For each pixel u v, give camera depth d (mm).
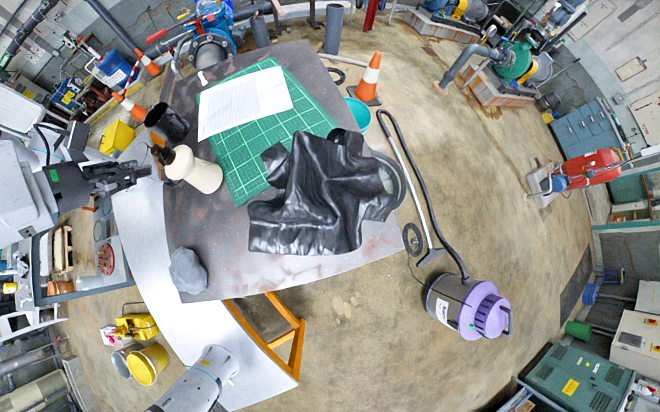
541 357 652
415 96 1274
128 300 905
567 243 972
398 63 1374
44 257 612
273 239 329
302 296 970
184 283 267
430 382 794
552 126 1250
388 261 1009
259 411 757
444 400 734
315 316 944
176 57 543
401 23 1628
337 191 320
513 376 690
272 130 377
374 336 909
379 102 1222
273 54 444
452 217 1059
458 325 541
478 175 1129
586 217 1035
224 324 443
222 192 351
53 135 178
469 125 1234
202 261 321
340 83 1259
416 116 1224
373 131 1182
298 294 972
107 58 861
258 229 333
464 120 1243
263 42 1307
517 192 1104
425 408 730
